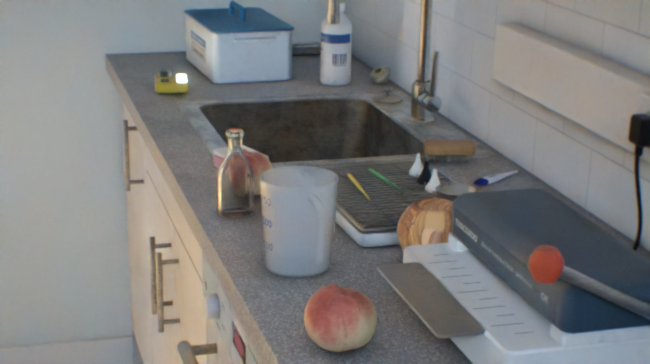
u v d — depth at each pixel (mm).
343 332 1381
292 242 1715
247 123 2594
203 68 2824
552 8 1991
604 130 1765
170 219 2430
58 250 3224
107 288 3298
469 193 1565
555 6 1980
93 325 3324
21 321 3265
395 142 2451
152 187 2662
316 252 1577
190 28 2914
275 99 2603
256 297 1571
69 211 3196
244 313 1559
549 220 1461
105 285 3293
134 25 3074
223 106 2570
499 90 2220
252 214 1885
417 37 2614
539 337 1317
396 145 2446
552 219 1465
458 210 1550
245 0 3127
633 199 1785
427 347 1435
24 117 3080
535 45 1963
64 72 3068
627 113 1698
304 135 2635
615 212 1840
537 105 2072
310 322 1396
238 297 1590
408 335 1466
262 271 1658
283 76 2784
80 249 3239
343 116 2646
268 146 2620
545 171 2061
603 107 1762
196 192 1986
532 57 1977
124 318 3341
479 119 2320
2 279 3211
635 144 1621
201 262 2101
